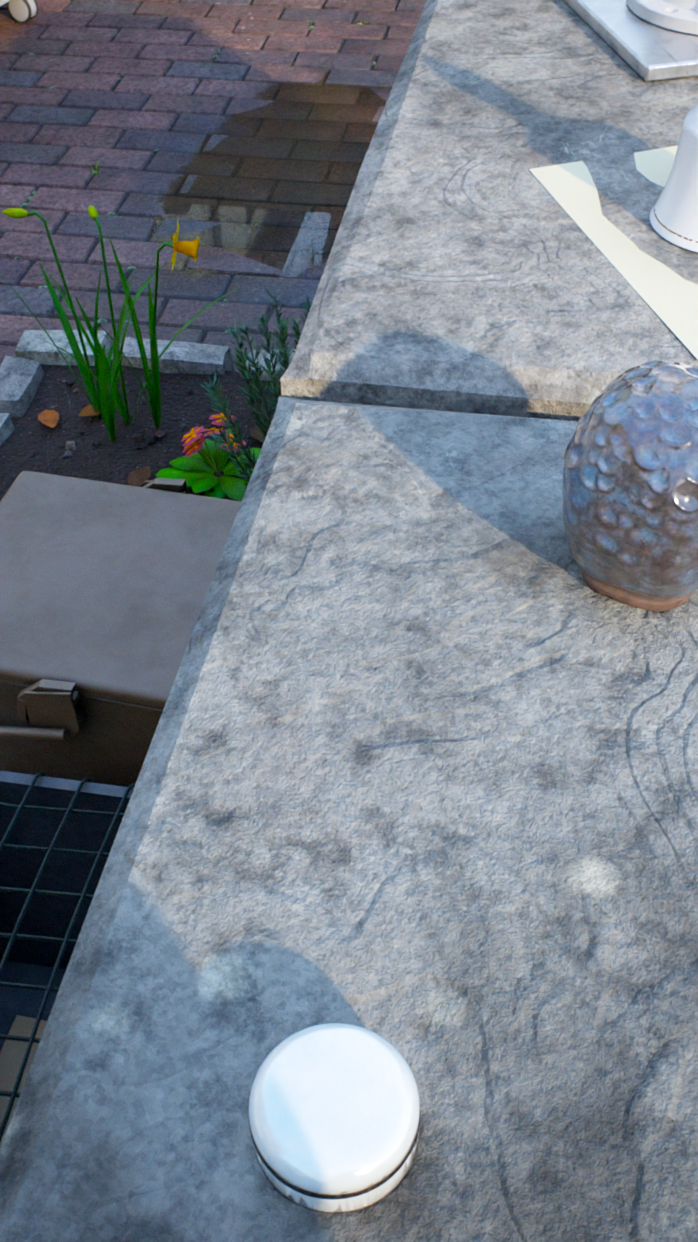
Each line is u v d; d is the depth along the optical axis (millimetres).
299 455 552
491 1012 365
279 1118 323
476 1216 325
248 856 405
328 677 459
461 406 602
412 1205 327
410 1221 325
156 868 402
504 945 381
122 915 391
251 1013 366
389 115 808
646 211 698
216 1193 331
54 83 3208
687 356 599
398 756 432
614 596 479
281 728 442
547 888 394
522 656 464
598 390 589
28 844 1266
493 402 597
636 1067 352
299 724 443
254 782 426
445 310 632
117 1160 337
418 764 430
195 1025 364
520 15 908
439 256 671
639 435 431
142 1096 349
